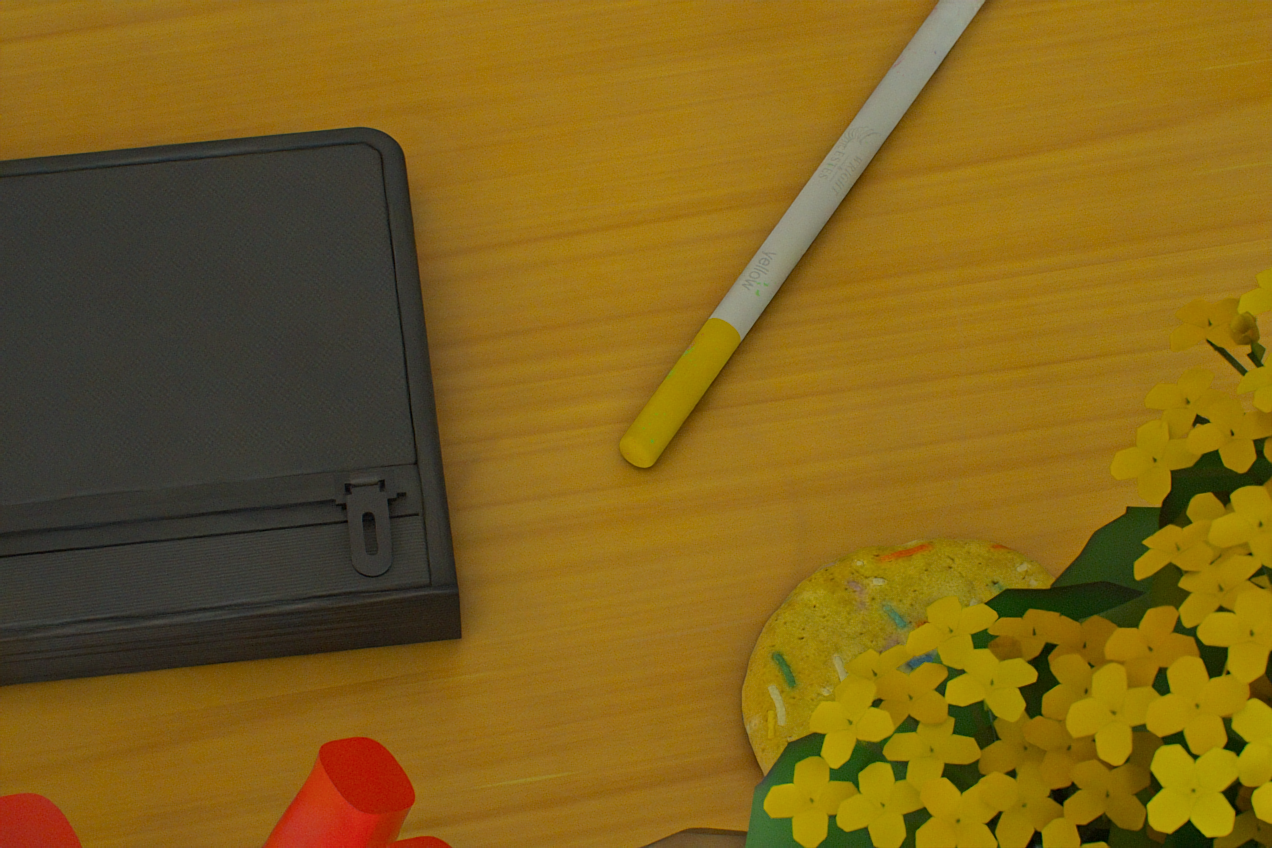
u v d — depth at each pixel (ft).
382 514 2.299
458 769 2.264
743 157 2.573
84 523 2.301
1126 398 2.445
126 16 2.652
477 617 2.333
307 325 2.402
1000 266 2.514
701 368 2.425
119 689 2.297
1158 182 2.563
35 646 2.261
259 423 2.353
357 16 2.654
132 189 2.474
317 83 2.613
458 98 2.605
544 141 2.581
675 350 2.467
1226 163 2.574
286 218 2.459
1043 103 2.607
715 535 2.374
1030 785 1.525
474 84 2.614
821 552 2.366
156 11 2.656
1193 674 1.413
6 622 2.258
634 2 2.664
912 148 2.580
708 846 1.726
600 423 2.429
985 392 2.447
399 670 2.308
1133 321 2.486
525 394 2.443
